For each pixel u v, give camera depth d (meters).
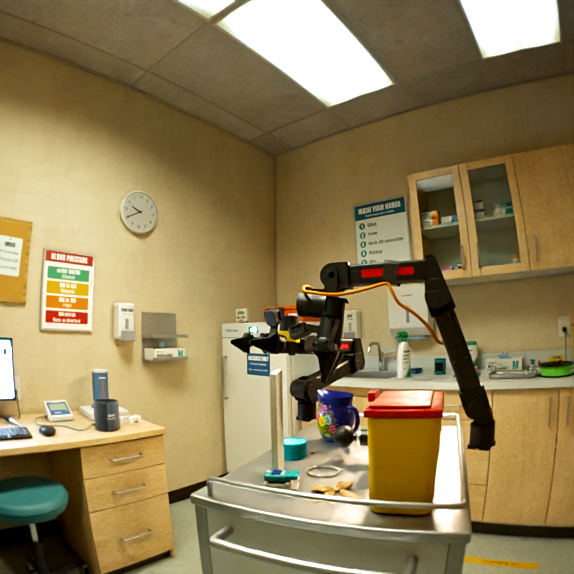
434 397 0.560
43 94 1.726
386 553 0.436
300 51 2.011
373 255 2.754
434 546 0.410
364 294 2.790
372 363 2.673
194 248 2.635
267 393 2.401
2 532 1.290
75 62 1.859
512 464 1.516
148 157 2.356
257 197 3.233
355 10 1.650
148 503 1.486
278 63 2.128
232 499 0.560
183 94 2.408
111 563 1.259
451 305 0.777
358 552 0.452
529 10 1.408
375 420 0.503
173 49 1.909
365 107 2.647
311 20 1.738
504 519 1.480
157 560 1.485
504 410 1.590
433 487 0.465
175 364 2.408
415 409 0.486
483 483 1.592
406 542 0.427
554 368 1.492
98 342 1.983
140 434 1.505
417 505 0.434
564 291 1.895
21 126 1.631
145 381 2.207
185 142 2.624
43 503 1.009
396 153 2.703
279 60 2.097
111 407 1.479
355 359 1.308
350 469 0.696
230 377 2.624
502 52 1.812
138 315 2.223
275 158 3.476
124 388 2.081
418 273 0.815
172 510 2.101
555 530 1.341
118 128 2.165
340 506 0.527
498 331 2.150
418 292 2.376
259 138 3.144
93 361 1.942
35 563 1.012
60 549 1.400
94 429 1.469
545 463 1.410
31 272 1.690
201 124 2.762
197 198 2.690
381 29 1.787
